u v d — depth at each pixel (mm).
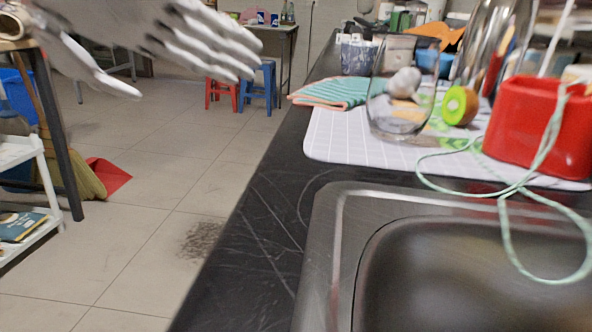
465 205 292
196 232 1586
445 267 286
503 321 301
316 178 325
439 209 286
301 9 3480
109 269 1345
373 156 373
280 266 217
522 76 425
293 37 3606
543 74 534
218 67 330
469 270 287
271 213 268
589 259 263
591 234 268
